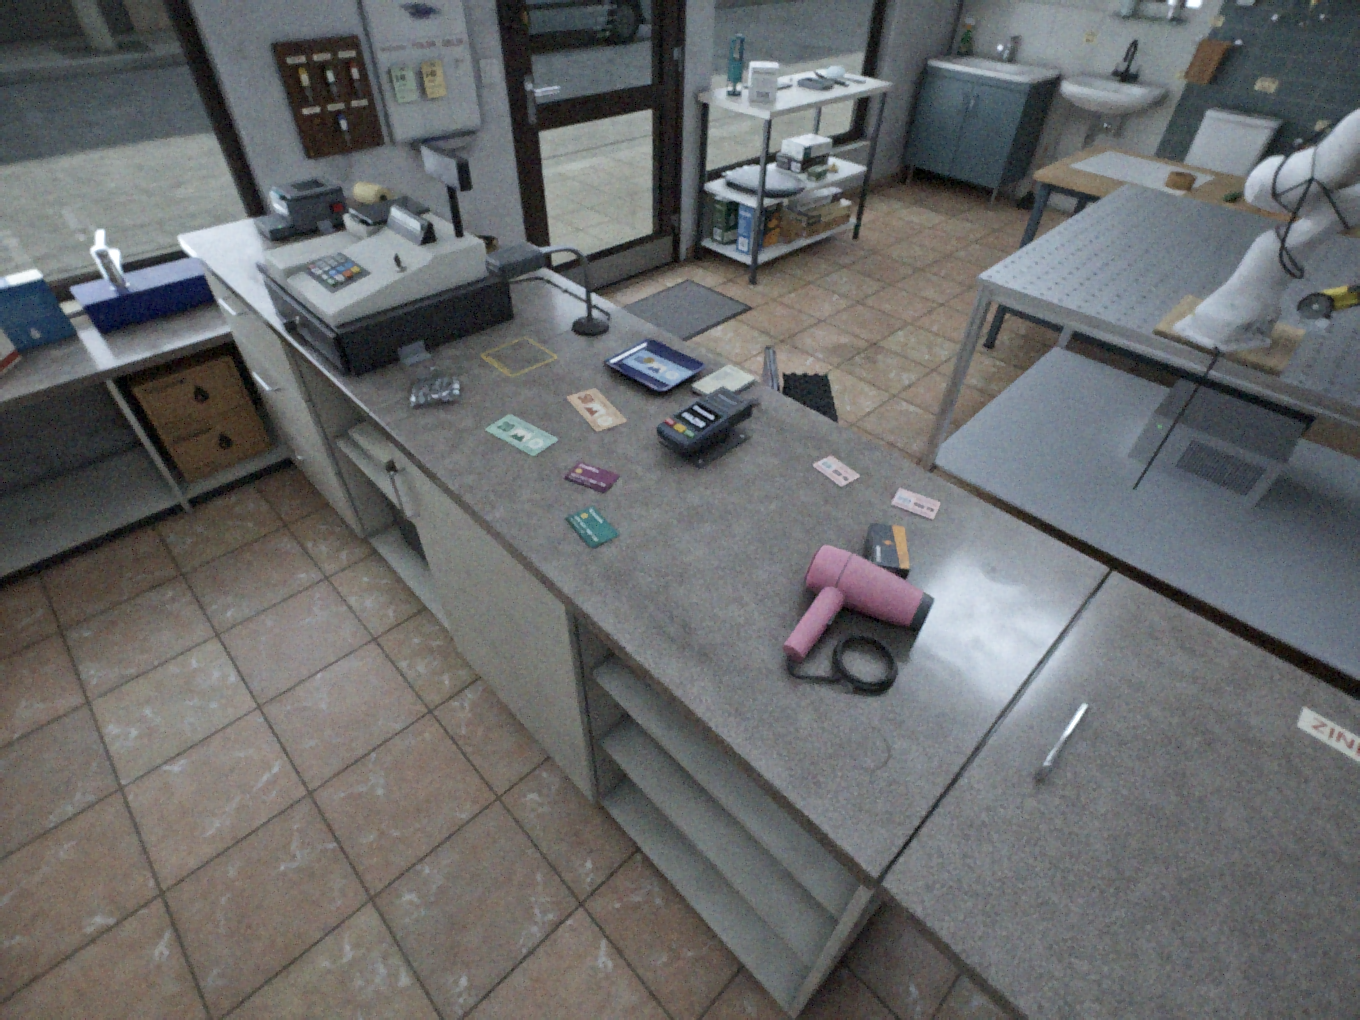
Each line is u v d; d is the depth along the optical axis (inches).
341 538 93.16
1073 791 32.10
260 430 99.53
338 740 71.46
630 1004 55.25
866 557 43.05
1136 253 82.40
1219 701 35.92
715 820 52.40
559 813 66.48
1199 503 89.34
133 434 100.97
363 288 55.92
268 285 61.47
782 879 49.40
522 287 70.20
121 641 79.82
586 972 56.80
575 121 126.53
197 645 79.78
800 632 36.58
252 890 60.67
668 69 135.09
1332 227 57.48
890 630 38.84
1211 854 30.11
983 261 169.44
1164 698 35.98
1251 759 33.52
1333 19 144.22
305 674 77.22
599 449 50.51
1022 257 80.47
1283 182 57.00
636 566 41.97
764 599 40.30
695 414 49.71
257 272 71.28
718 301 148.69
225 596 85.20
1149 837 30.60
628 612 39.31
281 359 71.63
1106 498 89.59
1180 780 32.63
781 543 43.77
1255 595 77.66
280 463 102.88
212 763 69.22
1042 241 84.41
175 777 68.04
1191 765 33.21
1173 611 40.41
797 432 52.74
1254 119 154.96
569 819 66.07
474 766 69.83
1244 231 89.08
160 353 83.05
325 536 93.36
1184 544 83.55
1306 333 68.13
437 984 55.89
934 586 41.39
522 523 44.51
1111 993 26.17
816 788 31.90
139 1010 54.01
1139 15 166.30
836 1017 54.96
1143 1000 26.02
